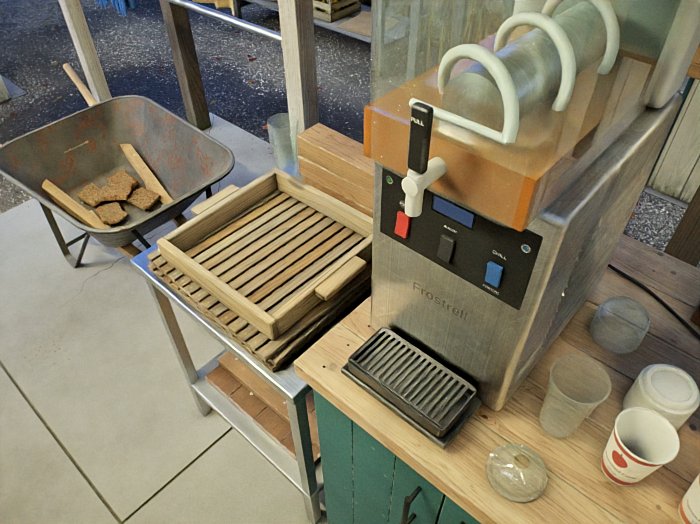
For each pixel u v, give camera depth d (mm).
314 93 1658
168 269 1295
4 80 3902
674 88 750
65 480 1763
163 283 1329
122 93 3720
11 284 2410
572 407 904
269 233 1384
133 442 1860
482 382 851
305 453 1324
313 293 1171
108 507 1706
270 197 1491
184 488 1744
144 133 2380
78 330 2217
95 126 2334
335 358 982
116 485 1751
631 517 772
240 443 1855
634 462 738
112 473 1780
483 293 736
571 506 786
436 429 815
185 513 1686
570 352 984
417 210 588
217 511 1690
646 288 1085
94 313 2282
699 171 2625
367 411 904
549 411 899
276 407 1641
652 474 817
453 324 821
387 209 777
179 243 1319
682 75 751
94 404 1968
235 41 4323
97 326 2232
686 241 1574
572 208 603
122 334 2200
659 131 762
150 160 2370
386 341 926
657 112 755
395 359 899
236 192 1410
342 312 1247
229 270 1301
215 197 1396
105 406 1962
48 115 3522
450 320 821
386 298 910
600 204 677
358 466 1107
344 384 943
